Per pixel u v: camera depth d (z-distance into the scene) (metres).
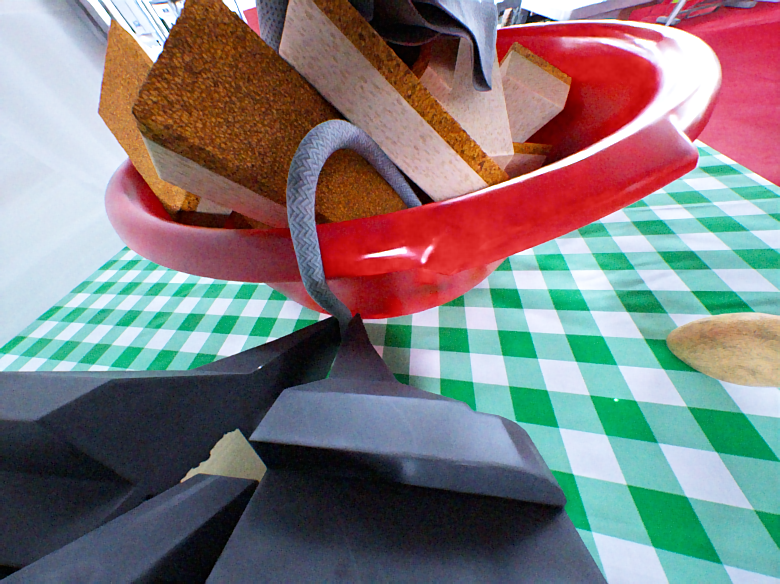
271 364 0.052
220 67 0.060
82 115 0.314
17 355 0.250
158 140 0.053
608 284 0.184
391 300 0.137
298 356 0.063
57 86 0.293
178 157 0.057
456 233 0.056
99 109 0.137
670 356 0.147
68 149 0.303
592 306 0.175
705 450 0.120
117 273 0.318
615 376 0.145
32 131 0.276
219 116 0.058
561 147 0.163
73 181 0.308
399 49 0.117
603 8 1.045
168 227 0.077
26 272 0.275
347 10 0.068
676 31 0.107
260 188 0.066
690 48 0.093
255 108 0.065
